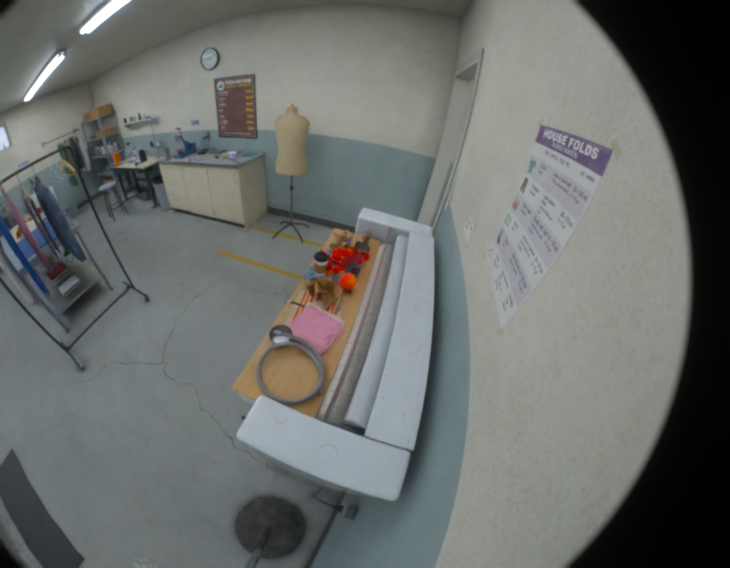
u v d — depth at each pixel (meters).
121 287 2.320
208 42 2.007
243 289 2.339
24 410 1.151
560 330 0.230
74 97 2.839
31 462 0.868
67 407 1.301
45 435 1.074
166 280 2.414
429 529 0.288
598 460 0.080
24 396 1.241
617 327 0.122
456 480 0.321
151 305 2.155
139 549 0.705
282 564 0.772
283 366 0.788
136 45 1.913
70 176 3.438
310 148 2.574
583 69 0.131
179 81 2.505
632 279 0.108
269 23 1.688
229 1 1.256
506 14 0.343
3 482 0.614
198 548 0.799
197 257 2.697
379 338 0.760
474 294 0.618
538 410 0.217
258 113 2.506
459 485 0.302
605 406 0.105
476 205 0.756
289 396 0.711
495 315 0.459
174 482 1.093
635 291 0.101
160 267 2.567
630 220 0.111
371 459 0.474
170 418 1.410
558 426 0.165
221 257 2.697
